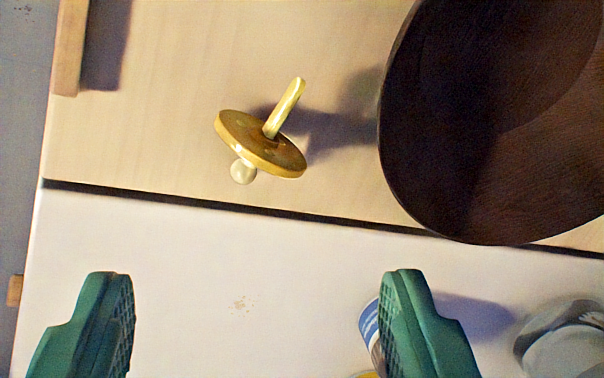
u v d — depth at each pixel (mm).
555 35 311
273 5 267
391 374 169
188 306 359
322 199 337
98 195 302
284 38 277
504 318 445
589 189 331
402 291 166
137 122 282
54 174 287
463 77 312
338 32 282
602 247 425
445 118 324
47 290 326
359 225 363
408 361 144
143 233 320
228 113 277
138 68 268
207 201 330
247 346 393
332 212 345
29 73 1010
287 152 280
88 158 287
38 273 318
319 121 307
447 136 328
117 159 291
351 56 291
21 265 1224
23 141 1075
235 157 307
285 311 383
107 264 326
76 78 253
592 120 333
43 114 1056
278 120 268
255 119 293
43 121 1063
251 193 323
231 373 404
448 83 312
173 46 266
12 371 353
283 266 360
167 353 377
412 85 301
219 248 339
